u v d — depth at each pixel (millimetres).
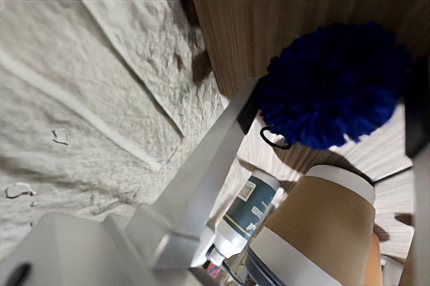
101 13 71
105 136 97
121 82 90
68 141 83
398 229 132
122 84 91
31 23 58
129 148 115
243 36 87
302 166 155
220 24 91
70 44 68
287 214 111
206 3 86
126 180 129
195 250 59
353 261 86
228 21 86
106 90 86
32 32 59
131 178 132
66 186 93
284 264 91
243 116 70
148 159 134
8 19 54
